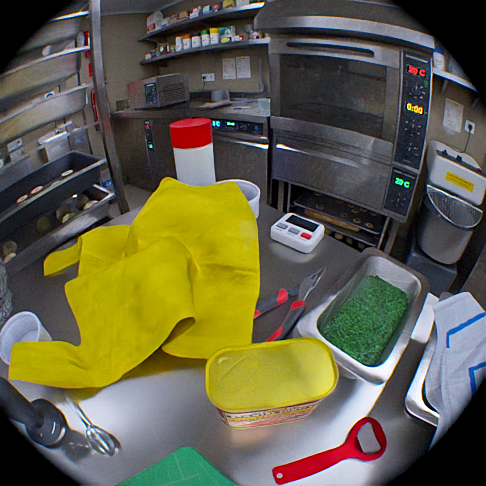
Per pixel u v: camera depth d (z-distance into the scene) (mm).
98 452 162
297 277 370
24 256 511
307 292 332
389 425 178
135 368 261
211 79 2223
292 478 152
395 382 219
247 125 1470
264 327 306
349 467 152
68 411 201
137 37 2095
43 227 641
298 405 164
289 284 360
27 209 487
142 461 169
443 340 201
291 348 196
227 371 181
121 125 2323
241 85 2088
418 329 269
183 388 244
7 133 370
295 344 199
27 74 340
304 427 200
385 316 254
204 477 150
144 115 1986
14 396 135
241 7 1337
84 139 1924
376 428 176
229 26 1667
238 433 201
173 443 191
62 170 767
